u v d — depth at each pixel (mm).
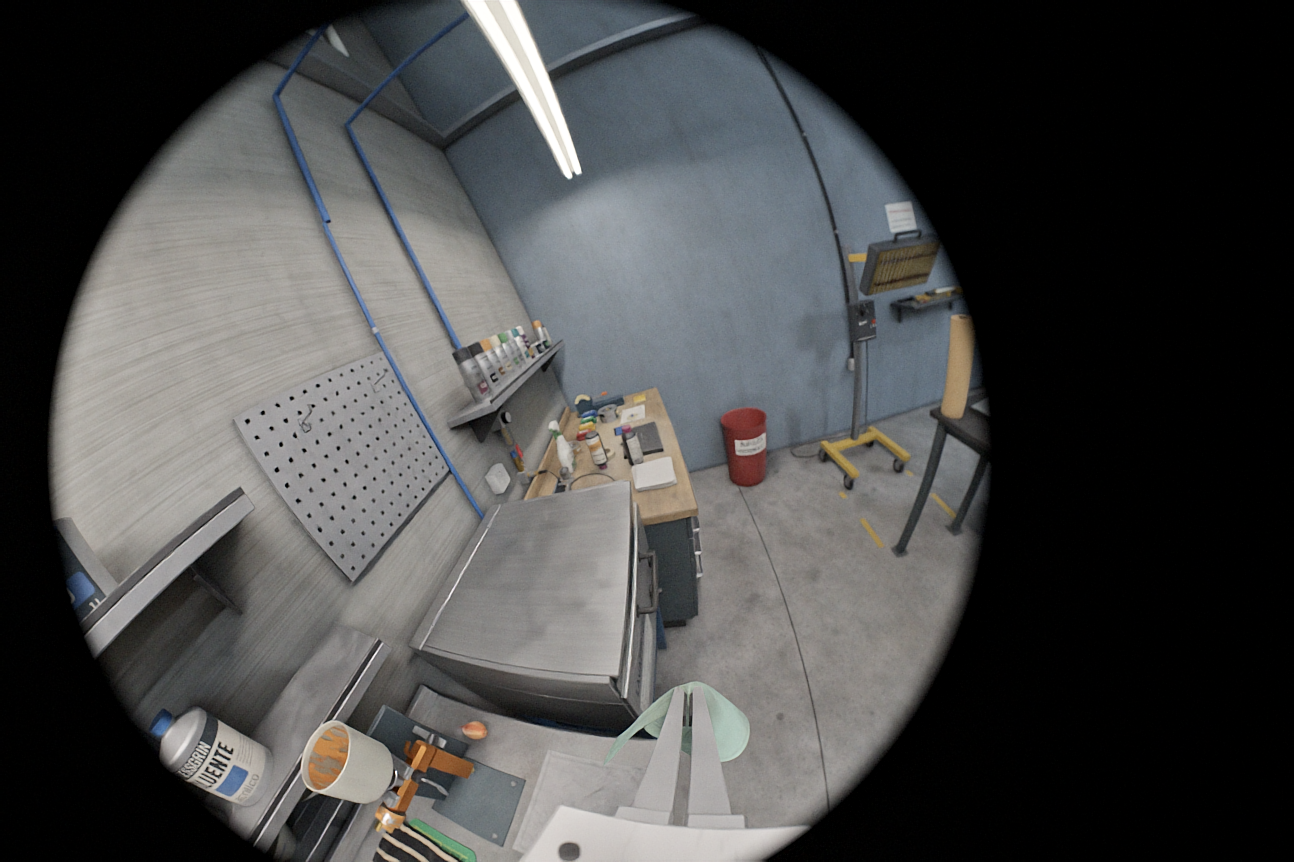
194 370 315
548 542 709
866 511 965
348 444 601
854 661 536
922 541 596
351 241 691
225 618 287
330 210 615
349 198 685
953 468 609
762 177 943
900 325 914
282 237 478
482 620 565
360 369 667
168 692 155
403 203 954
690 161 1073
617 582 508
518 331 1444
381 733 302
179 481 277
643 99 913
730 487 1829
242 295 399
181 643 207
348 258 678
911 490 797
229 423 374
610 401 1884
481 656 479
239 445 387
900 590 564
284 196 467
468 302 1275
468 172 1503
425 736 332
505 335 1238
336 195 634
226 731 163
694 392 1887
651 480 1015
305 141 496
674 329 1719
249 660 293
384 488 665
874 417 1313
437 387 956
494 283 1612
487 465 1113
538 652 444
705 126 894
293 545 444
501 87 1060
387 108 844
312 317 564
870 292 620
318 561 481
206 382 336
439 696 569
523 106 1131
